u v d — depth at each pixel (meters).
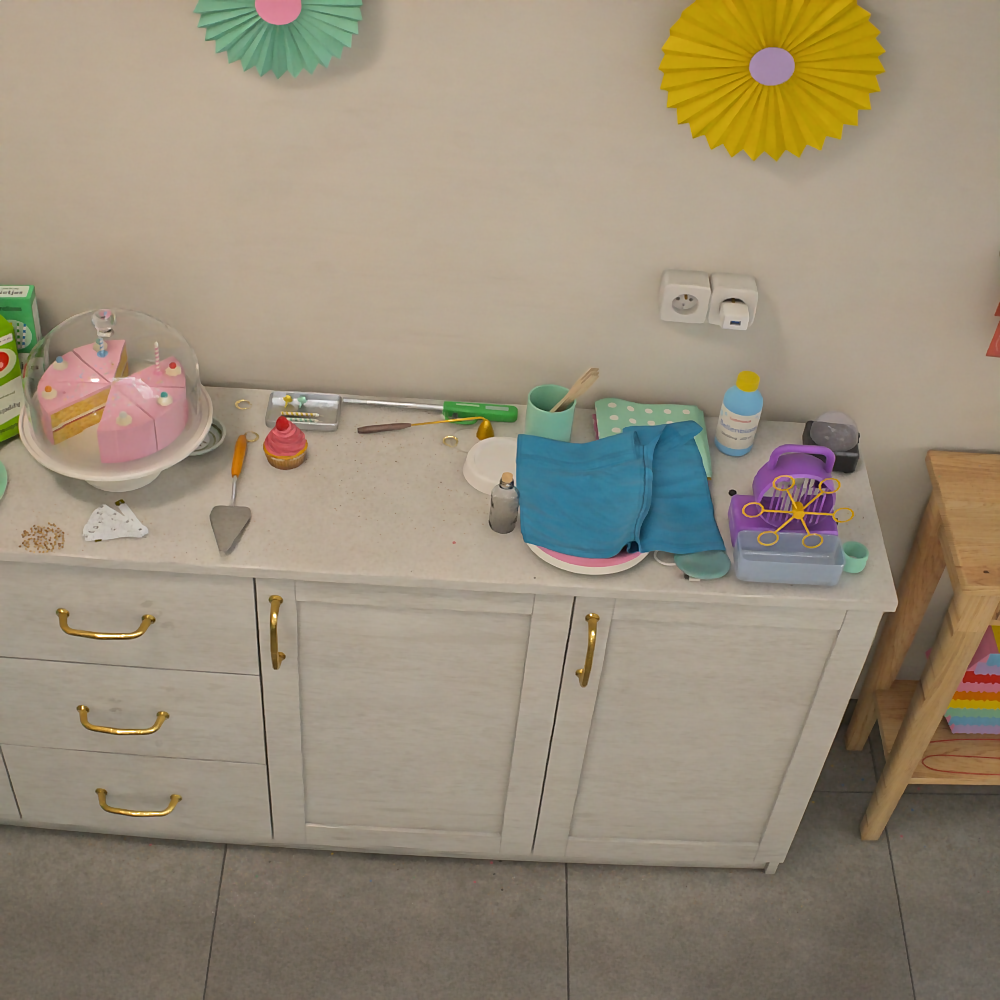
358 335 2.316
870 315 2.279
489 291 2.257
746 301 2.211
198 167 2.104
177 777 2.455
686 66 1.938
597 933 2.572
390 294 2.261
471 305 2.275
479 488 2.228
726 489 2.276
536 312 2.283
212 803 2.506
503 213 2.159
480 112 2.043
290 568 2.085
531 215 2.161
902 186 2.115
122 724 2.356
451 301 2.270
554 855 2.604
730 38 1.910
